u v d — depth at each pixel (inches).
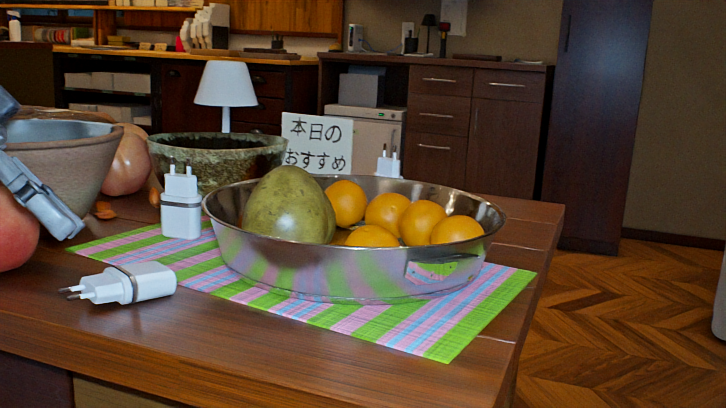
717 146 131.33
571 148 124.09
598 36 118.43
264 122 139.05
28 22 189.91
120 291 19.28
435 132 133.50
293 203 20.48
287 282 20.34
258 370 16.22
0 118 19.17
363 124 139.16
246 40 163.87
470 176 132.77
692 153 133.27
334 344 17.87
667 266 122.76
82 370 18.05
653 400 73.52
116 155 31.43
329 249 19.30
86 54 152.05
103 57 150.47
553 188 126.78
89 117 39.32
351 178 29.52
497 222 23.77
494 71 126.91
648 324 95.05
